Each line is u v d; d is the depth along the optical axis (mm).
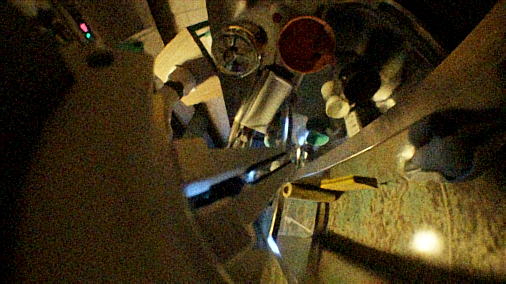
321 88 348
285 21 195
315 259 236
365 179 235
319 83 333
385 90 239
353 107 333
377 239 186
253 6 174
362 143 131
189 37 302
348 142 164
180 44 327
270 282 713
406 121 63
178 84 420
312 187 480
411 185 147
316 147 729
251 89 376
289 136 693
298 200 925
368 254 185
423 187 112
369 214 259
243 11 188
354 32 156
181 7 543
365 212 279
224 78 412
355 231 284
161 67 436
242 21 213
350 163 170
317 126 539
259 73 365
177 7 537
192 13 609
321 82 327
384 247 151
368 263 156
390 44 128
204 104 1887
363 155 134
